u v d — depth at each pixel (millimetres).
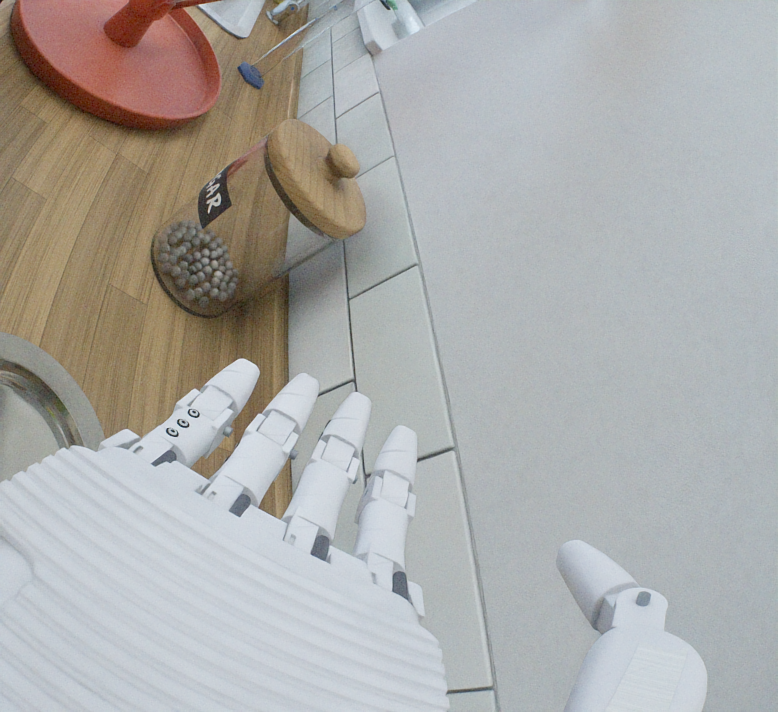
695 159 273
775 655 144
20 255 258
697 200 264
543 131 364
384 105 513
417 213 407
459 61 477
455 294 350
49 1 287
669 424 233
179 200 435
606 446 250
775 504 179
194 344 395
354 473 142
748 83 259
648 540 216
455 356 330
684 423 228
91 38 344
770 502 182
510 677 223
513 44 438
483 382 310
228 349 431
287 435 141
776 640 147
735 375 218
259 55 728
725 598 177
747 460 198
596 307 284
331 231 344
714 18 295
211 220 341
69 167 315
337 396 367
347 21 732
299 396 160
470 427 303
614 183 307
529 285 318
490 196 368
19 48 256
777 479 184
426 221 397
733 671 155
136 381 327
